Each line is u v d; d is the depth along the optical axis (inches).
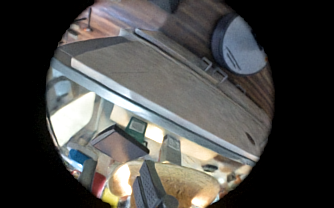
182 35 35.07
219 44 26.74
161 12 31.78
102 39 7.96
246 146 6.35
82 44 5.83
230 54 27.40
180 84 7.98
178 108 5.20
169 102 5.16
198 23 32.23
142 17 33.22
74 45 5.30
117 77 4.41
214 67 39.68
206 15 30.45
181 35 35.11
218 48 27.63
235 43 25.57
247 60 27.38
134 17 33.43
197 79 12.65
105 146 5.92
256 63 27.24
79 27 36.21
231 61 28.36
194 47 36.74
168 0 17.90
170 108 4.82
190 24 32.76
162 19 32.98
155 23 33.92
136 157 6.16
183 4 29.62
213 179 7.35
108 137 5.28
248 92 43.19
